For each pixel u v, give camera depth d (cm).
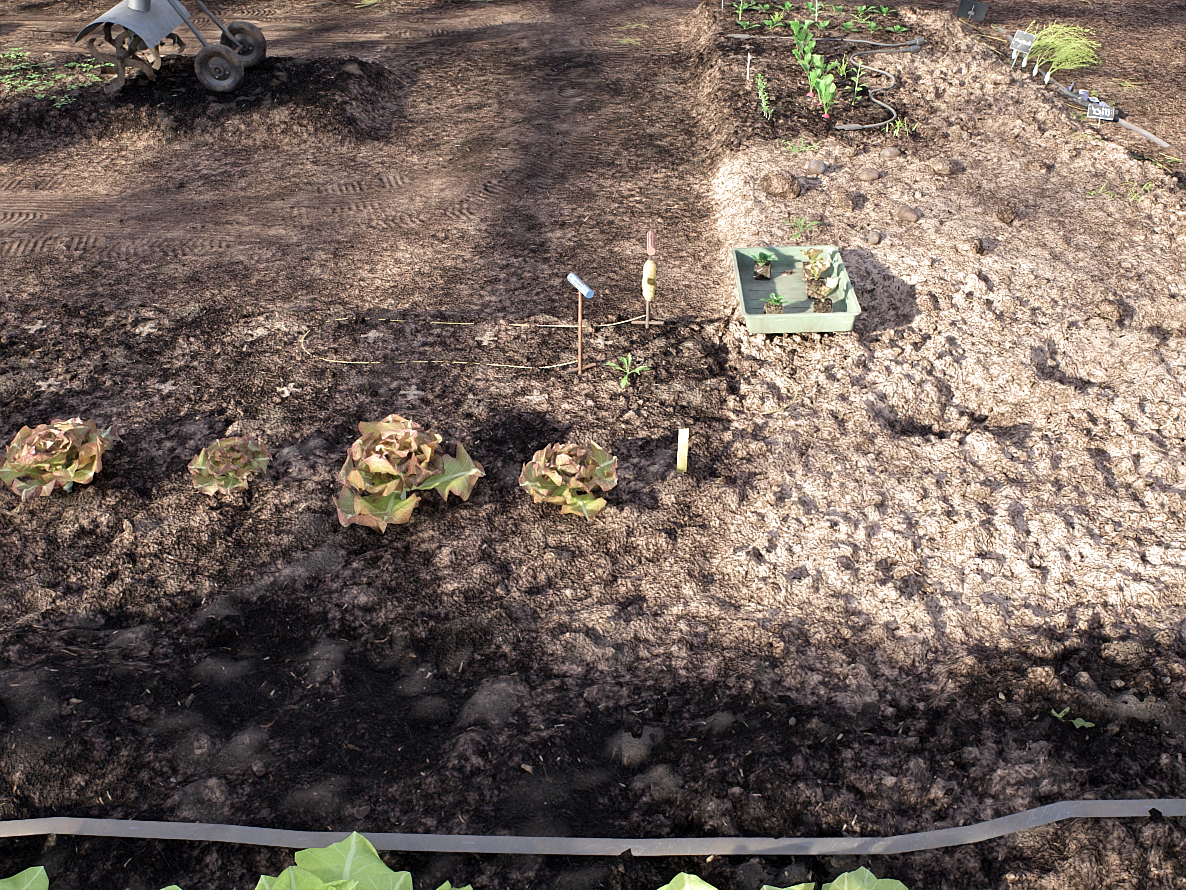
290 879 118.3
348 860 126.4
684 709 156.2
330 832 132.8
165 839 131.5
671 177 333.2
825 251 262.6
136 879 129.1
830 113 351.4
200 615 169.3
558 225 304.6
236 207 312.0
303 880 117.5
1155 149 358.4
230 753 146.2
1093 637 168.9
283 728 151.5
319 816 136.6
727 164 325.4
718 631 171.3
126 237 295.8
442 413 214.0
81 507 188.8
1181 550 183.7
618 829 136.8
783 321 232.0
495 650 167.8
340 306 266.0
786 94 366.9
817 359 234.0
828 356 233.6
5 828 132.6
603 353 232.5
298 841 131.6
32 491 182.9
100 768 142.2
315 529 186.5
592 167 337.9
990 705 152.5
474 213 310.0
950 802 139.4
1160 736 150.1
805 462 204.8
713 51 407.6
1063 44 452.6
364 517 179.9
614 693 158.7
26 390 218.6
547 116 373.6
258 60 380.8
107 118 352.3
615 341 236.9
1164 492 196.5
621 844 131.8
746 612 174.3
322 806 137.3
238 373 225.0
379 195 319.6
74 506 190.6
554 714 152.5
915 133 342.5
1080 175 314.0
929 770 145.2
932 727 153.2
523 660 165.5
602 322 242.3
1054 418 220.4
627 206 315.0
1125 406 219.7
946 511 193.7
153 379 222.9
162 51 429.7
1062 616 171.4
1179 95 404.1
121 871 130.4
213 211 309.6
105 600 172.9
